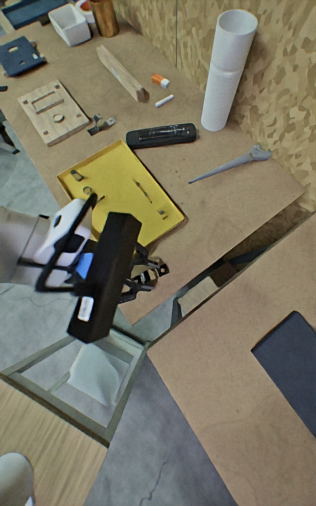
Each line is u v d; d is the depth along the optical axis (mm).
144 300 334
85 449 411
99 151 409
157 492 926
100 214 380
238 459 269
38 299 1198
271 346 299
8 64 495
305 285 337
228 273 945
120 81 482
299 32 260
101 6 482
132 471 951
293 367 291
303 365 291
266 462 268
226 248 359
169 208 381
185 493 924
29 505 379
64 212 175
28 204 1394
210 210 382
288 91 315
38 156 427
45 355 610
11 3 633
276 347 299
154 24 486
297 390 282
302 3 241
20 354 1109
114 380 852
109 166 413
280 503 255
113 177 404
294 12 252
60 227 157
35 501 386
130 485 935
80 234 158
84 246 202
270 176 403
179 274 346
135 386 1055
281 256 353
